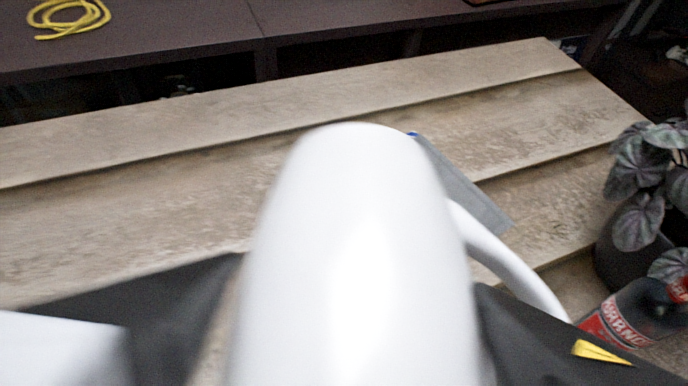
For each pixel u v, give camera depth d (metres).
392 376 0.087
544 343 0.076
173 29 0.608
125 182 0.413
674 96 1.666
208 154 0.449
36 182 0.402
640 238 0.305
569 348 0.075
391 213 0.111
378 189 0.116
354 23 0.673
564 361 0.070
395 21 0.694
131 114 0.479
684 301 0.239
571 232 0.429
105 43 0.568
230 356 0.106
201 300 0.081
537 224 0.431
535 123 0.545
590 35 1.016
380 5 0.725
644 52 1.699
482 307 0.104
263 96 0.524
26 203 0.385
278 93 0.531
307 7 0.693
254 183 0.429
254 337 0.100
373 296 0.096
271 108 0.510
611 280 0.369
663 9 1.498
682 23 1.625
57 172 0.412
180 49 0.580
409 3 0.741
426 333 0.095
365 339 0.091
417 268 0.103
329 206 0.112
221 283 0.095
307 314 0.095
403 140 0.137
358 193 0.114
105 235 0.371
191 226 0.387
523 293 0.143
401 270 0.101
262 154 0.457
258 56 0.644
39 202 0.387
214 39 0.601
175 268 0.092
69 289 0.335
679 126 0.306
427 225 0.114
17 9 0.604
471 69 0.616
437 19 0.727
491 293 0.105
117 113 0.477
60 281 0.339
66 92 0.591
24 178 0.403
